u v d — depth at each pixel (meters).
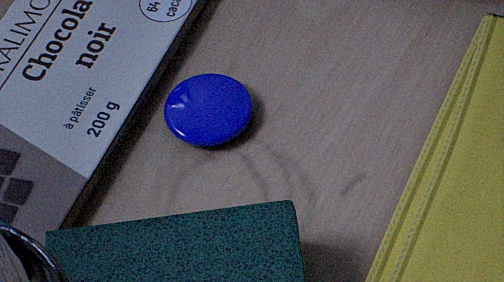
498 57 0.568
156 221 0.491
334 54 0.580
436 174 0.532
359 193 0.539
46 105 0.550
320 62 0.578
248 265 0.481
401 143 0.554
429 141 0.544
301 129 0.557
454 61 0.579
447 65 0.578
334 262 0.521
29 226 0.517
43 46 0.568
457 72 0.565
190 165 0.546
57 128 0.544
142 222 0.491
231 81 0.561
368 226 0.530
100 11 0.580
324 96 0.567
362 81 0.572
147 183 0.541
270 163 0.547
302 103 0.565
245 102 0.555
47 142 0.539
